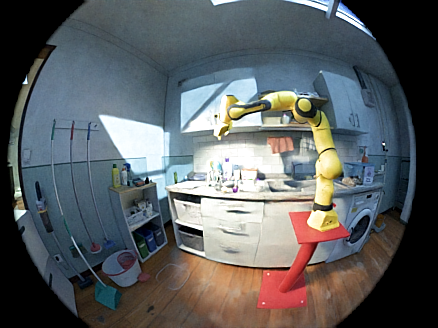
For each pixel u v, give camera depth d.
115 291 0.311
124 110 1.056
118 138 1.030
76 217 0.486
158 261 0.941
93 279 0.308
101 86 0.688
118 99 0.944
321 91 0.798
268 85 1.164
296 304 0.257
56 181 0.346
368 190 0.376
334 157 0.332
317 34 0.395
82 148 0.626
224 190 0.840
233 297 0.530
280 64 1.050
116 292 0.309
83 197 0.609
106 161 0.896
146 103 1.366
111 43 0.531
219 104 1.108
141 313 0.238
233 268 0.894
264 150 1.256
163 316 0.281
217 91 1.103
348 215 0.473
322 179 0.441
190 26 0.721
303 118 0.449
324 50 0.581
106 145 0.890
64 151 0.438
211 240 0.936
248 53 1.175
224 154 1.429
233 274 0.810
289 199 0.691
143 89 1.266
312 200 0.622
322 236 0.322
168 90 1.702
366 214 0.329
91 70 0.492
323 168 0.383
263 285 0.595
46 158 0.248
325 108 0.821
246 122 1.031
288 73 1.034
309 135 1.037
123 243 0.929
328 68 0.740
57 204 0.318
